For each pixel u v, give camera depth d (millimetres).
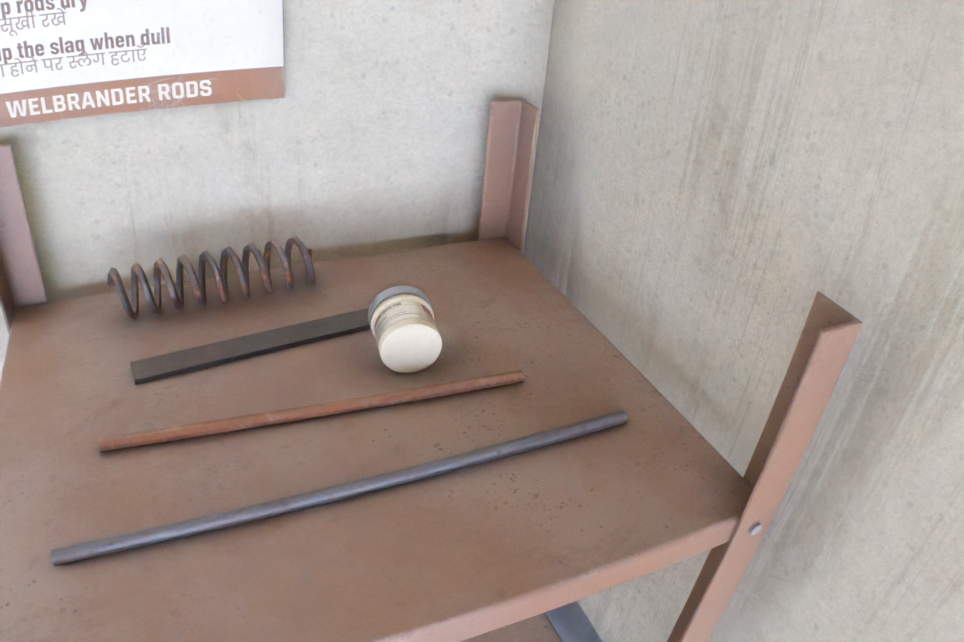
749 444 529
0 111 515
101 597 356
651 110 571
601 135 644
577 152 686
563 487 459
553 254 764
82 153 571
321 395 519
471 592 385
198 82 573
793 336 472
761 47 449
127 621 346
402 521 425
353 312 607
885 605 420
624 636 747
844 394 436
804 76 422
